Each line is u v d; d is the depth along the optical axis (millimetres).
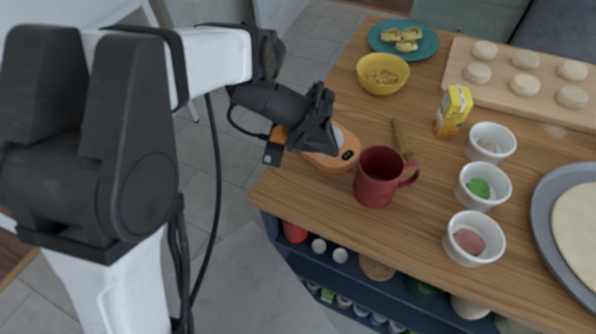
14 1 934
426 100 744
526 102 702
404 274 771
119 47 160
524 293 486
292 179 627
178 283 280
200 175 1744
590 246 513
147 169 184
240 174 1739
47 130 180
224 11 2087
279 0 2291
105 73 161
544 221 551
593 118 667
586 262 498
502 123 693
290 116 445
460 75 763
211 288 488
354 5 2753
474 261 478
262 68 391
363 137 684
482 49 782
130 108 161
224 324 458
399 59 765
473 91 728
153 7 1697
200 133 1929
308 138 494
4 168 174
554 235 529
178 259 267
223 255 519
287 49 2408
